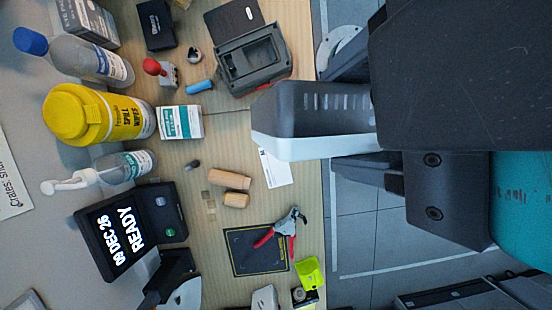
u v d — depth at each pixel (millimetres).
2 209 201
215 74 367
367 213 1431
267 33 293
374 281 1615
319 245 478
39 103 259
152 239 413
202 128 383
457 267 1622
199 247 468
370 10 1078
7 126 216
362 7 1073
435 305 1509
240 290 508
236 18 341
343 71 80
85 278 297
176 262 431
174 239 422
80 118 227
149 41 332
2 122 211
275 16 344
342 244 1497
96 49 272
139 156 353
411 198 51
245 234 460
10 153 216
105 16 312
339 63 81
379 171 68
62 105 219
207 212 443
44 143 262
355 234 1477
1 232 198
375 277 1603
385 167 66
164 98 375
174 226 413
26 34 188
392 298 1683
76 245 292
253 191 433
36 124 253
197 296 489
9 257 202
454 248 1561
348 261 1544
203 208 441
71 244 284
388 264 1571
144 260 410
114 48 346
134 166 332
